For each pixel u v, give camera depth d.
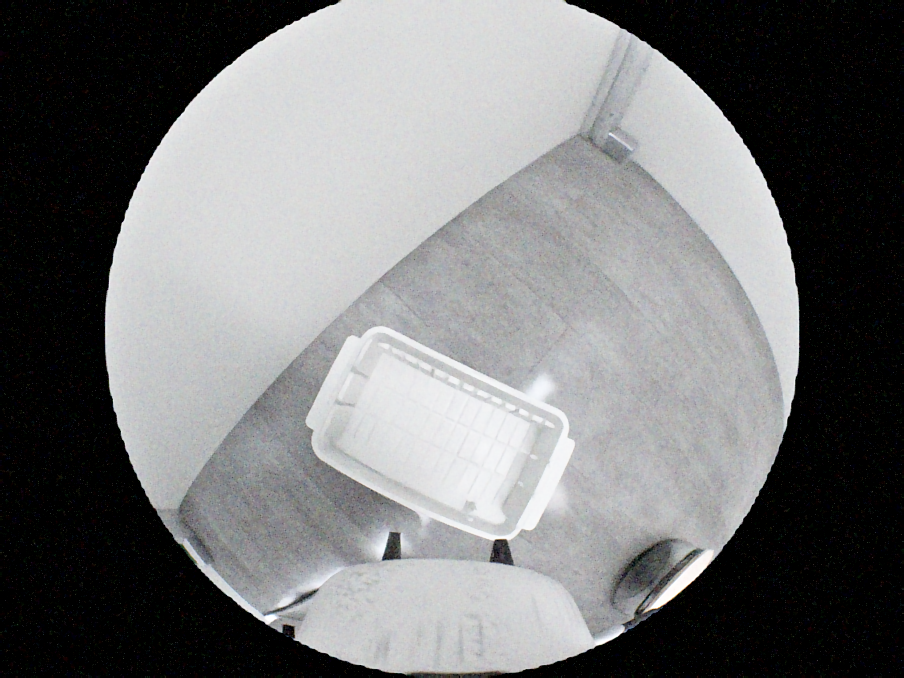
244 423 0.227
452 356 0.255
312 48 0.062
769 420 0.249
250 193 0.102
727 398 0.257
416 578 0.052
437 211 0.257
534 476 0.197
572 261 0.287
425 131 0.159
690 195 0.304
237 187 0.093
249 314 0.159
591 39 0.148
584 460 0.236
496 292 0.273
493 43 0.118
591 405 0.250
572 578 0.202
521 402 0.231
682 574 0.115
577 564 0.207
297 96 0.080
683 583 0.108
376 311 0.262
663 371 0.262
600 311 0.274
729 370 0.267
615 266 0.290
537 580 0.055
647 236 0.306
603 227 0.302
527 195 0.306
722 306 0.291
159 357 0.103
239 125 0.070
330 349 0.251
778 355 0.265
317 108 0.094
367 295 0.266
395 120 0.135
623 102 0.250
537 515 0.200
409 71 0.108
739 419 0.250
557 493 0.228
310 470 0.222
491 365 0.255
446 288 0.271
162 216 0.065
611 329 0.270
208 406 0.172
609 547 0.211
